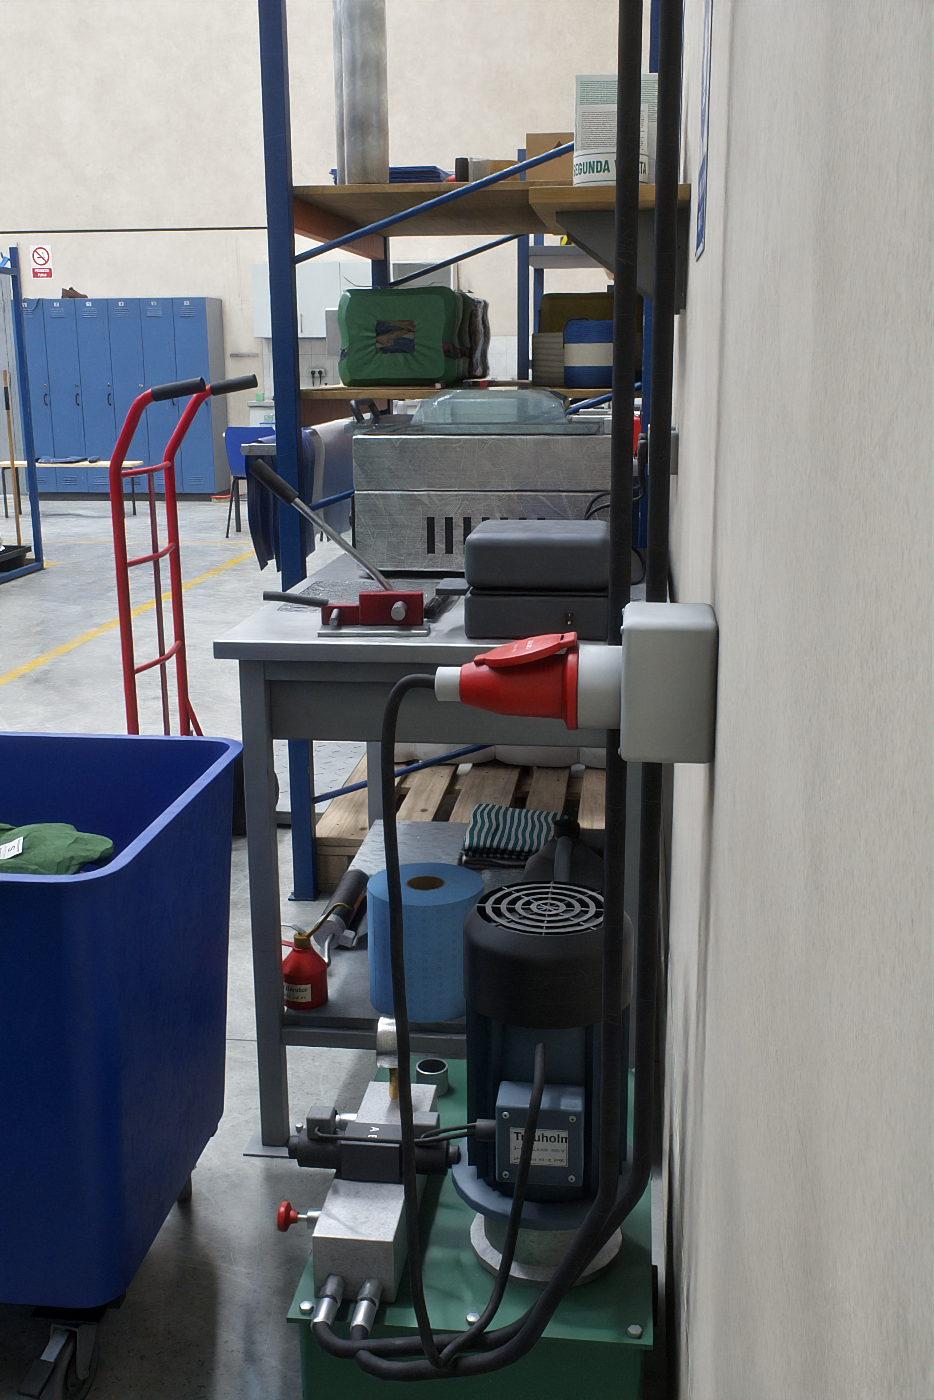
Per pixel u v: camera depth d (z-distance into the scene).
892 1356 0.315
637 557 2.936
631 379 1.085
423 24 12.003
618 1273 1.506
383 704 2.174
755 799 0.695
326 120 12.285
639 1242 1.559
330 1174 2.275
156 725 5.045
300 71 12.213
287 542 3.201
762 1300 0.608
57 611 7.316
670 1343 1.722
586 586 2.070
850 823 0.392
